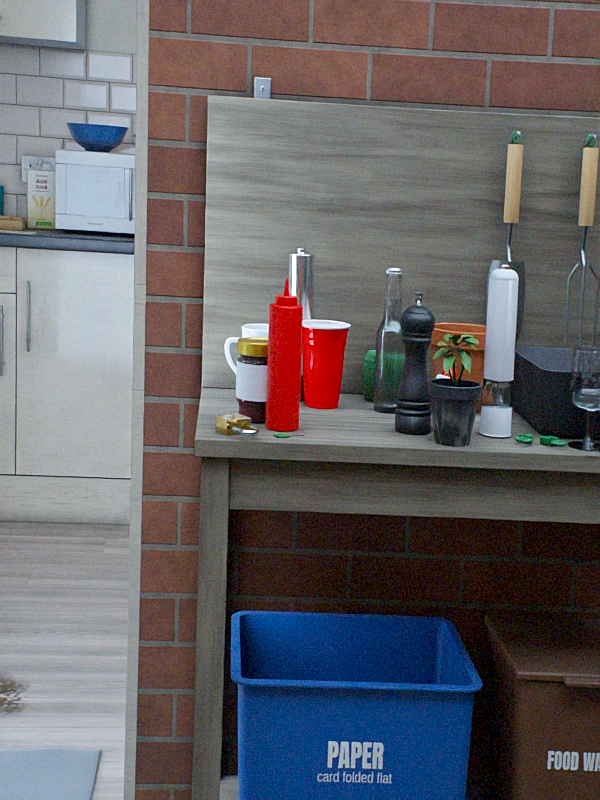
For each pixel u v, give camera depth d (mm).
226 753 2374
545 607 2384
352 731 1990
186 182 2233
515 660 2065
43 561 4458
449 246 2252
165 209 2236
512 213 2208
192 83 2212
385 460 1864
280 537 2329
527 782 2060
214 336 2242
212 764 1916
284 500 1880
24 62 5267
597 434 1997
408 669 2278
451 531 2352
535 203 2254
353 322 2257
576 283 2278
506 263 2220
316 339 2096
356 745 1994
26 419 4865
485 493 1902
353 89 2234
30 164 5314
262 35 2210
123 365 4865
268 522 2324
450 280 2260
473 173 2239
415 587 2361
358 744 1994
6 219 5096
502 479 1901
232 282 2232
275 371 1911
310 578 2343
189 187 2234
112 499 4938
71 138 5322
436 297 2262
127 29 5287
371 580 2353
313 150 2213
